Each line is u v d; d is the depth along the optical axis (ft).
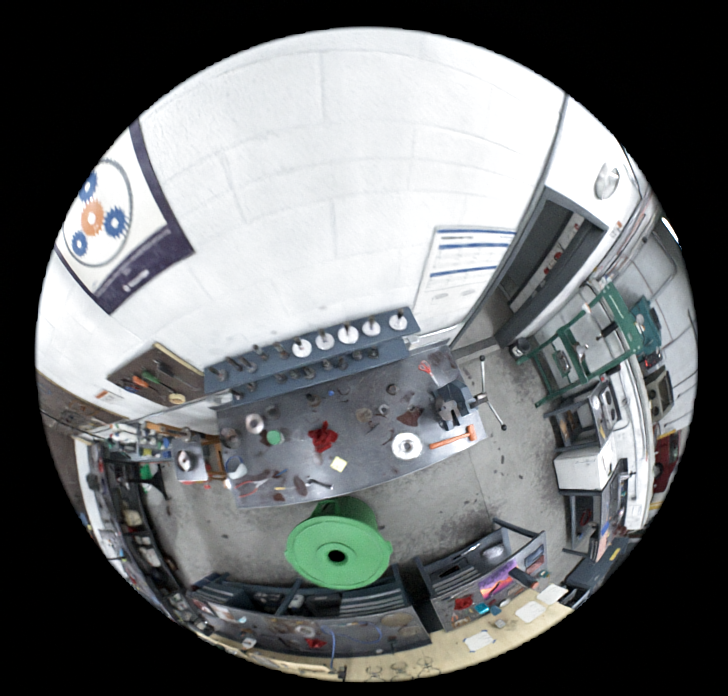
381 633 1.595
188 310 1.658
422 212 1.635
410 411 4.314
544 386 7.446
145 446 3.555
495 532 4.479
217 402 3.603
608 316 3.854
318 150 0.902
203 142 0.475
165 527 4.087
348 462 3.938
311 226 1.491
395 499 5.911
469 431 4.061
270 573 4.218
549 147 0.722
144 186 0.433
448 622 1.627
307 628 1.526
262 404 4.405
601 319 4.327
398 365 4.820
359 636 1.515
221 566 3.897
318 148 0.887
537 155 0.890
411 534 5.296
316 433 4.031
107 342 1.162
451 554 4.761
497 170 1.187
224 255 1.377
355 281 2.284
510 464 6.167
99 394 1.587
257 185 0.986
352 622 1.878
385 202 1.464
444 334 4.530
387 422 4.292
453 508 5.647
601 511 2.276
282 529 5.263
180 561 3.256
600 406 4.082
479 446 6.579
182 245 1.061
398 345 3.724
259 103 0.406
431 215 1.684
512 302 8.963
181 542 3.957
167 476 5.453
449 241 2.035
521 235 2.081
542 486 5.531
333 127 0.757
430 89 0.476
